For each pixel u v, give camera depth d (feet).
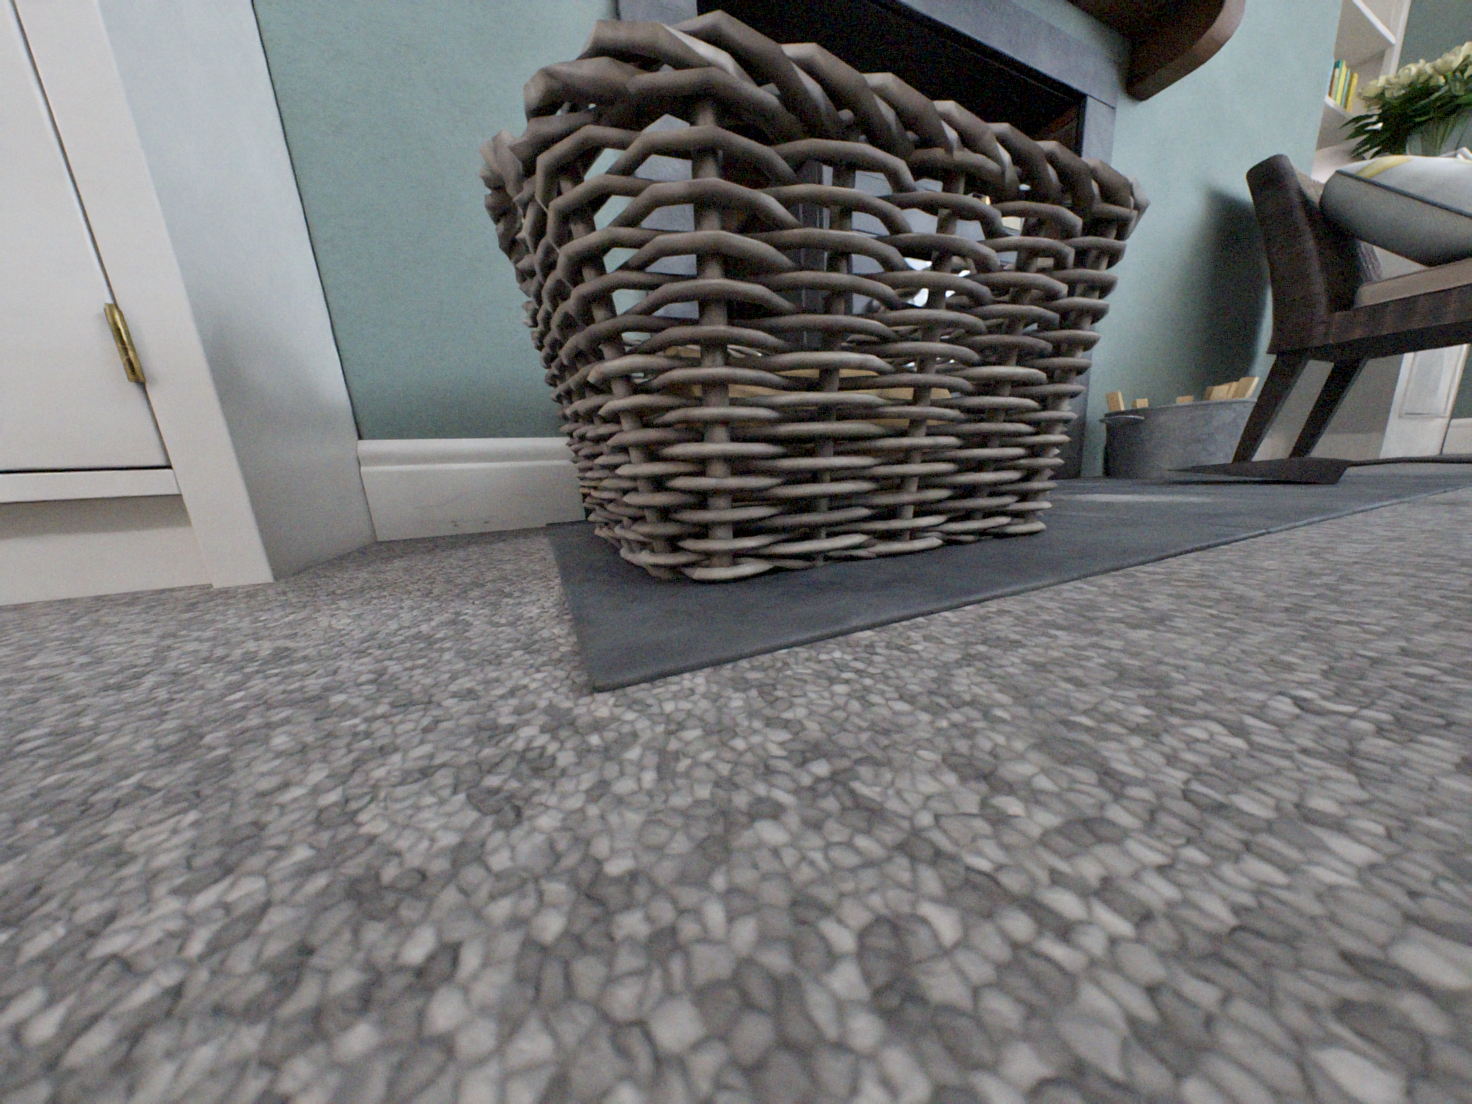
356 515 1.352
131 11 0.763
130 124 0.725
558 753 0.293
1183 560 0.719
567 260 0.563
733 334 0.535
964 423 0.816
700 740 0.300
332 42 1.286
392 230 1.409
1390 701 0.307
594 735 0.312
